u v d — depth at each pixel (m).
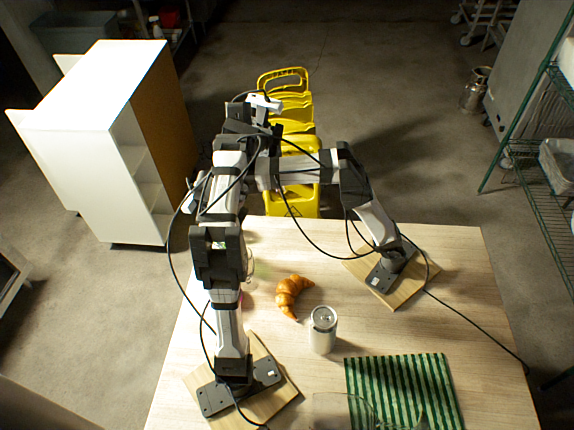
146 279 2.110
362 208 0.874
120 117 1.742
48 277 2.147
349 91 3.261
